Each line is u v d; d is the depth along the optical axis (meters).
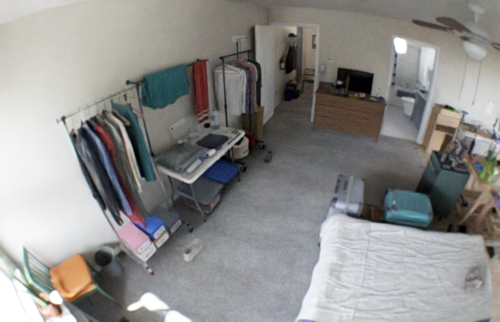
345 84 3.982
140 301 1.382
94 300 1.228
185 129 2.709
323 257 1.300
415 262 1.048
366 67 3.778
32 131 0.986
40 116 1.041
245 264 1.889
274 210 2.558
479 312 0.380
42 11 0.816
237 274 1.782
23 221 0.865
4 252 0.587
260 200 2.722
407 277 0.963
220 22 2.868
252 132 3.935
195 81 2.452
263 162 3.474
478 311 0.395
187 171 2.029
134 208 1.509
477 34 0.696
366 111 3.712
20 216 0.844
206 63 2.818
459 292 0.652
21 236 0.813
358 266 1.152
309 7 3.683
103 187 1.200
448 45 2.711
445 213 1.849
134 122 1.453
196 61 2.628
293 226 2.317
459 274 0.783
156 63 2.058
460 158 1.758
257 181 3.062
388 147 3.725
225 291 1.607
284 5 3.611
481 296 0.488
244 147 3.272
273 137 4.194
